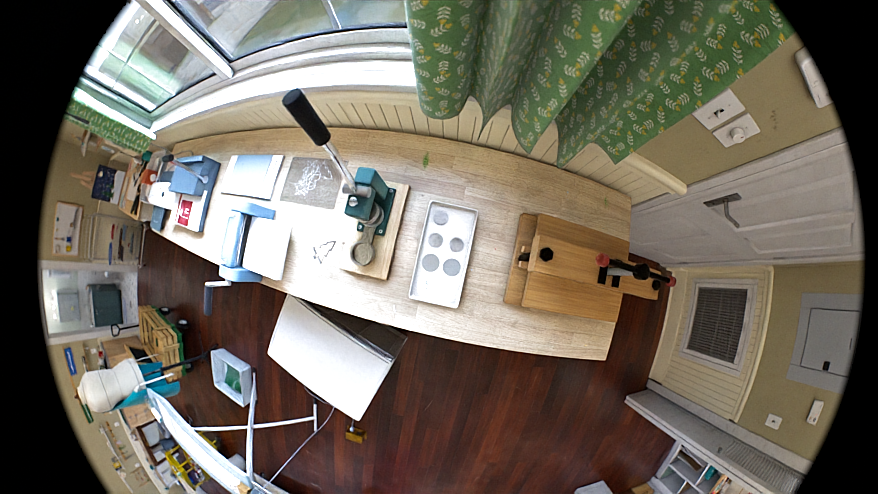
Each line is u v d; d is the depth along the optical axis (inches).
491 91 9.90
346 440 52.27
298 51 14.50
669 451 52.35
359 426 52.54
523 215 23.36
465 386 53.33
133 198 24.48
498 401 53.25
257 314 53.26
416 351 53.54
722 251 27.32
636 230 37.88
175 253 53.32
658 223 31.00
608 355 53.87
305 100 7.93
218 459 18.00
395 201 23.72
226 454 50.22
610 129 13.10
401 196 23.74
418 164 24.72
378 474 51.88
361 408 36.62
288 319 37.04
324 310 40.91
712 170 12.62
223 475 17.69
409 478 51.97
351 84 15.39
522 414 53.15
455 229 24.36
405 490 51.71
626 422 53.07
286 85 15.29
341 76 15.32
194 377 51.60
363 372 36.90
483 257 24.44
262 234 21.84
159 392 22.74
